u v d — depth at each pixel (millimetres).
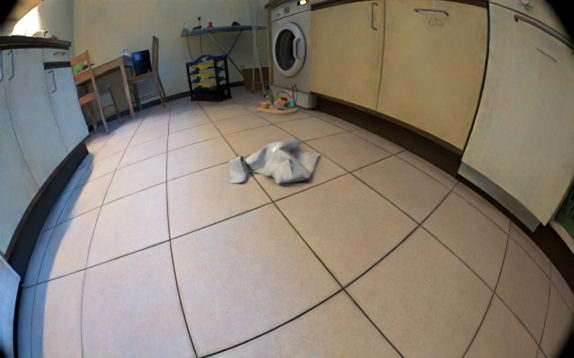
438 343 204
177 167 723
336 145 834
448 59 423
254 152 793
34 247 311
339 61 890
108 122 1846
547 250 207
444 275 317
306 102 1280
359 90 863
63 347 128
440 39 408
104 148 1030
